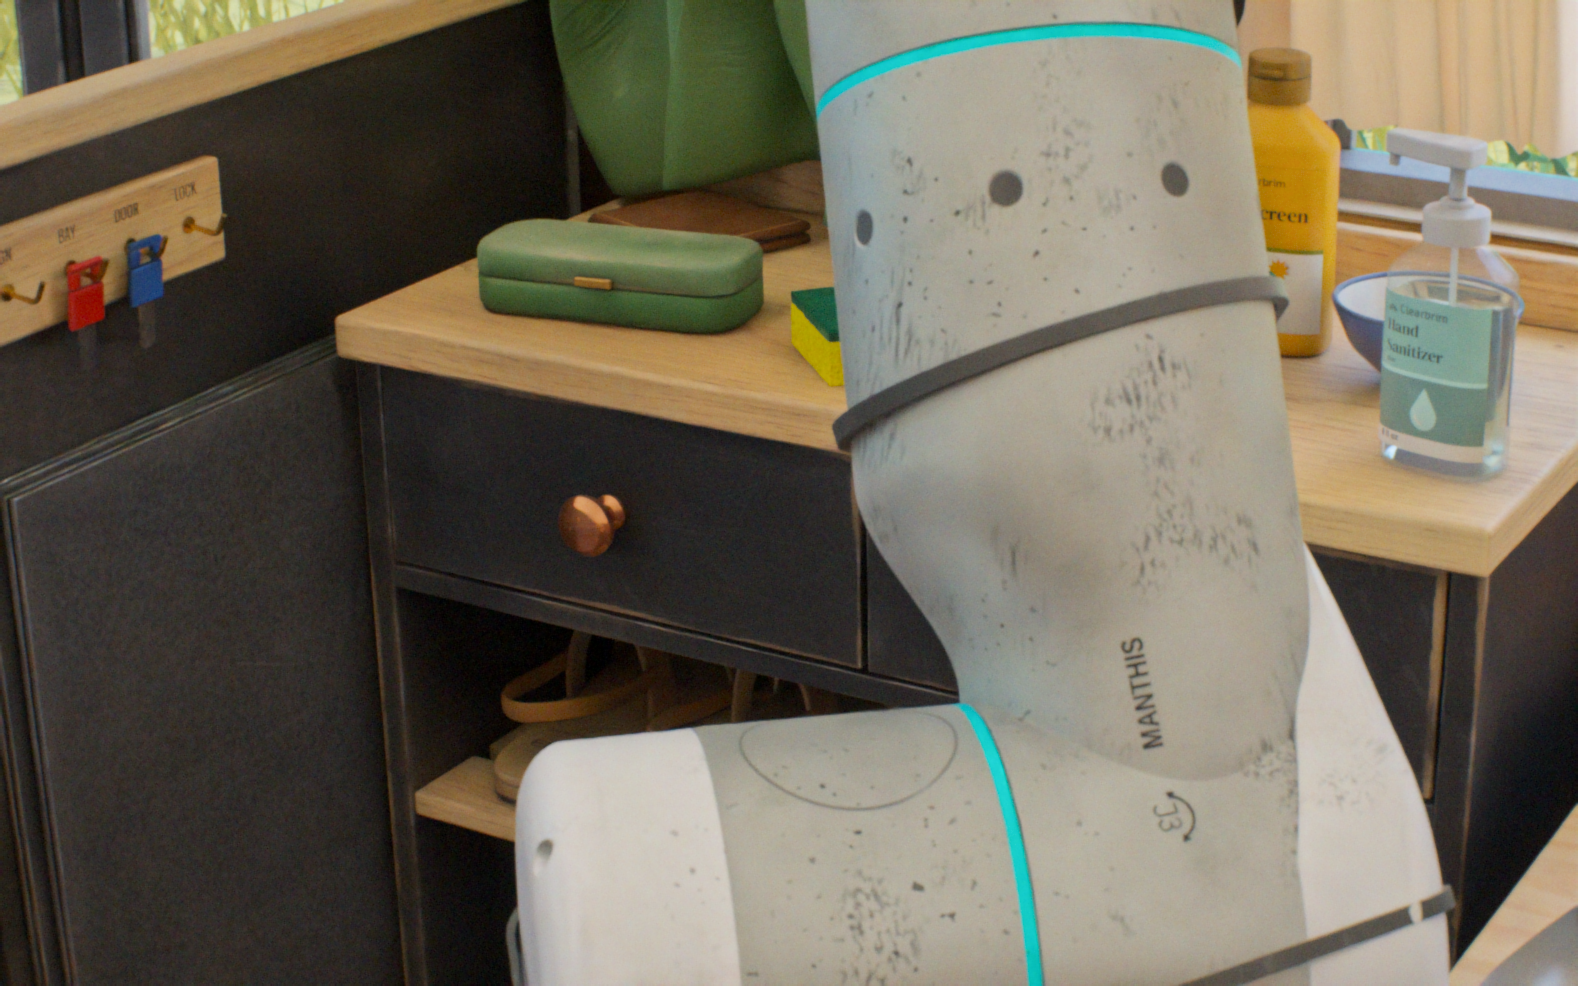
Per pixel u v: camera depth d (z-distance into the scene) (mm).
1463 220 1350
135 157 1586
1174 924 626
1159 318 658
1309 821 639
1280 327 1558
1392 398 1393
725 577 1585
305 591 1729
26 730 1570
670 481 1584
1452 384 1368
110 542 1575
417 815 1776
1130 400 652
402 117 1781
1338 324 1615
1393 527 1354
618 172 1846
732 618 1591
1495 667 1390
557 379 1588
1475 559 1337
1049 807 636
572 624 1654
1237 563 655
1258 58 1519
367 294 1782
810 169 1826
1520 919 1304
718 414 1539
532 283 1639
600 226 1674
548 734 1796
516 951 693
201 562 1644
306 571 1727
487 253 1645
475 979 1859
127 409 1616
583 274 1625
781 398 1516
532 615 1668
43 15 2188
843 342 698
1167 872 629
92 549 1564
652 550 1605
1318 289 1547
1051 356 653
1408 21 1572
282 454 1690
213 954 1708
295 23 1692
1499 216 1637
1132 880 628
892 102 677
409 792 1766
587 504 1582
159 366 1632
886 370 676
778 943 614
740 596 1583
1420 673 1382
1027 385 654
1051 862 628
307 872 1774
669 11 1721
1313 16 1609
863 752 648
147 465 1591
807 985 613
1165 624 647
